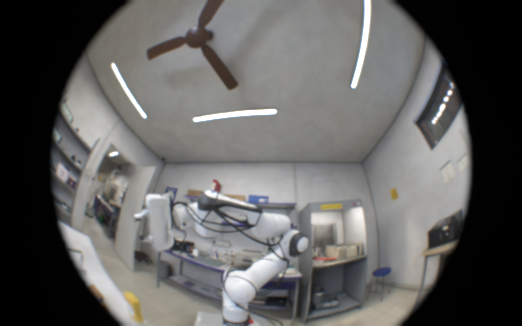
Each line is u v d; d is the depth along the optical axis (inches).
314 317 25.54
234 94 50.29
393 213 44.86
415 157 30.92
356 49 24.16
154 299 19.61
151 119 59.85
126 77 29.45
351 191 76.06
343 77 36.58
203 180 94.58
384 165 58.41
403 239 30.10
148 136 74.35
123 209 53.23
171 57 30.69
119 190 98.86
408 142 35.57
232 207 15.94
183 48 28.74
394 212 44.16
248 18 21.91
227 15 20.20
